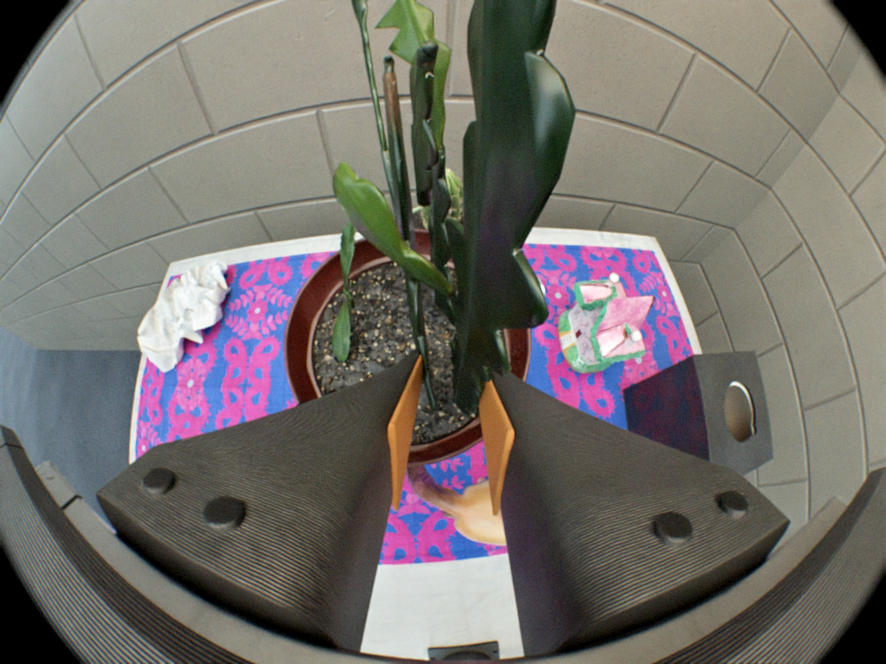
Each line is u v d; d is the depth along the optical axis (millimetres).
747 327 619
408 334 135
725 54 202
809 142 254
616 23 230
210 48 200
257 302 362
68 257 398
